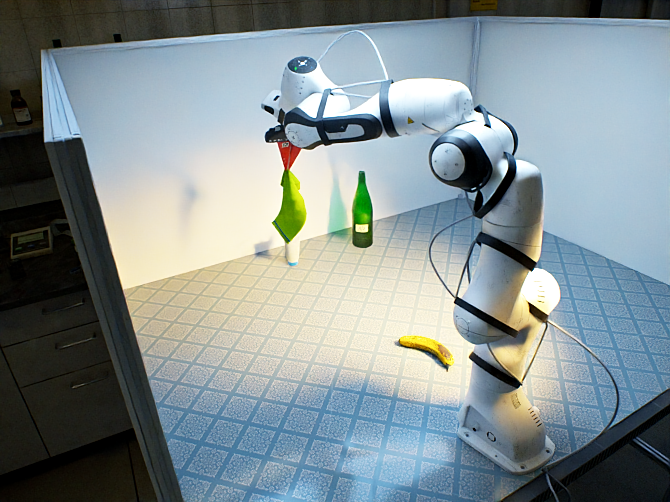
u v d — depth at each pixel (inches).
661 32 57.36
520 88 77.68
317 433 44.98
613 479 76.95
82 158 14.22
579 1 129.00
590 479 77.21
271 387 50.66
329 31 68.95
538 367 51.51
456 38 80.96
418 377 51.04
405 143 84.24
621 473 77.83
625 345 53.95
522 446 40.09
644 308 60.01
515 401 41.43
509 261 35.59
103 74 58.02
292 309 63.38
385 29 73.96
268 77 68.06
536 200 34.05
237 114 67.96
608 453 42.97
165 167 65.94
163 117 63.31
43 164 86.11
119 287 16.28
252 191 73.65
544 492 38.89
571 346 54.28
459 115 35.60
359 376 51.58
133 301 66.70
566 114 71.64
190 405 48.80
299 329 59.45
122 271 68.57
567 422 44.68
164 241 69.91
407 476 40.45
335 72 72.72
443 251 75.86
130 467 83.27
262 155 72.18
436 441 43.54
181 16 87.03
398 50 76.48
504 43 78.12
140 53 59.09
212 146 67.99
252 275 71.73
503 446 41.01
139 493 78.64
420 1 107.57
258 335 58.72
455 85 35.50
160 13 85.29
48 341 72.81
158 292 68.55
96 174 61.99
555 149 74.88
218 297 66.73
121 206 65.07
